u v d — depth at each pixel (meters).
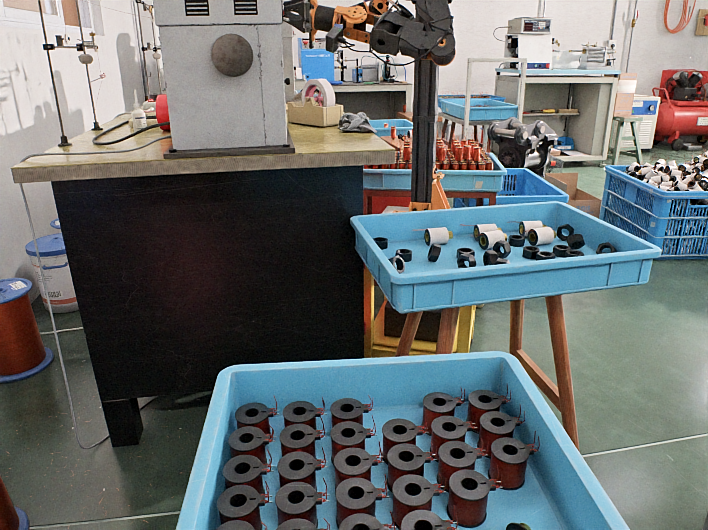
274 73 1.032
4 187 1.999
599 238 1.183
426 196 1.520
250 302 1.277
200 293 1.247
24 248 2.138
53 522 1.134
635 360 1.725
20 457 1.323
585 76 4.469
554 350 1.176
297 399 0.664
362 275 1.301
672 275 2.374
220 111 1.041
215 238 1.205
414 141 1.463
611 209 2.926
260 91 1.040
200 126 1.045
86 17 3.344
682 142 5.341
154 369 1.300
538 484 0.553
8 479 1.251
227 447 0.593
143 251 1.187
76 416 1.482
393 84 4.067
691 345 1.805
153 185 1.138
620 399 1.533
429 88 1.409
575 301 2.141
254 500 0.491
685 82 5.251
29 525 1.125
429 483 0.509
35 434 1.407
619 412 1.477
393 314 1.571
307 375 0.652
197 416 1.486
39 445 1.367
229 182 1.164
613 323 1.964
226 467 0.531
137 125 1.377
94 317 1.224
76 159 1.043
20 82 2.180
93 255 1.171
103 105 3.345
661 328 1.921
